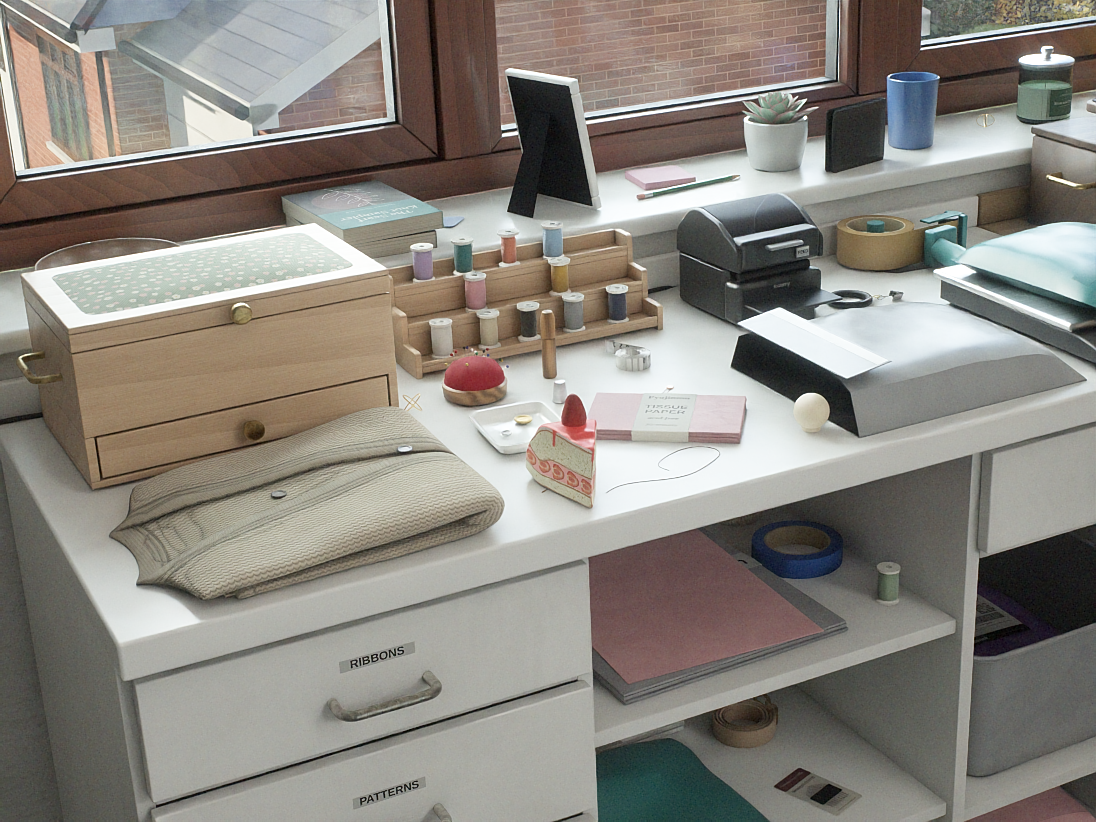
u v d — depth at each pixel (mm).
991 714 2107
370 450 1694
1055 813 2312
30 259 2132
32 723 2096
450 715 1687
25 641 2058
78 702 1772
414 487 1610
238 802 1584
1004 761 2155
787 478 1733
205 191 2218
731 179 2391
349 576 1556
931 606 2015
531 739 1716
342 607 1545
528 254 2151
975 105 2730
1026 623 2314
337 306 1812
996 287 2101
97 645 1570
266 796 1596
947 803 2076
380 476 1646
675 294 2271
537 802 1746
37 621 1950
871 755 2177
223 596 1530
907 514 2029
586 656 1715
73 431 1774
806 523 2176
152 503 1674
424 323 2039
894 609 2012
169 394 1755
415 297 2065
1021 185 2536
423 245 2070
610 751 2141
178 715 1527
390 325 1849
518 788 1729
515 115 2298
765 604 2004
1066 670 2140
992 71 2755
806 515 2230
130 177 2168
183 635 1482
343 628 1578
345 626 1581
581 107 2206
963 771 2055
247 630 1509
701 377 1984
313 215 2152
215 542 1572
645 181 2365
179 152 2203
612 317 2125
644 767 2106
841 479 1766
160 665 1481
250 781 1599
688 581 2065
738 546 2180
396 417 1774
